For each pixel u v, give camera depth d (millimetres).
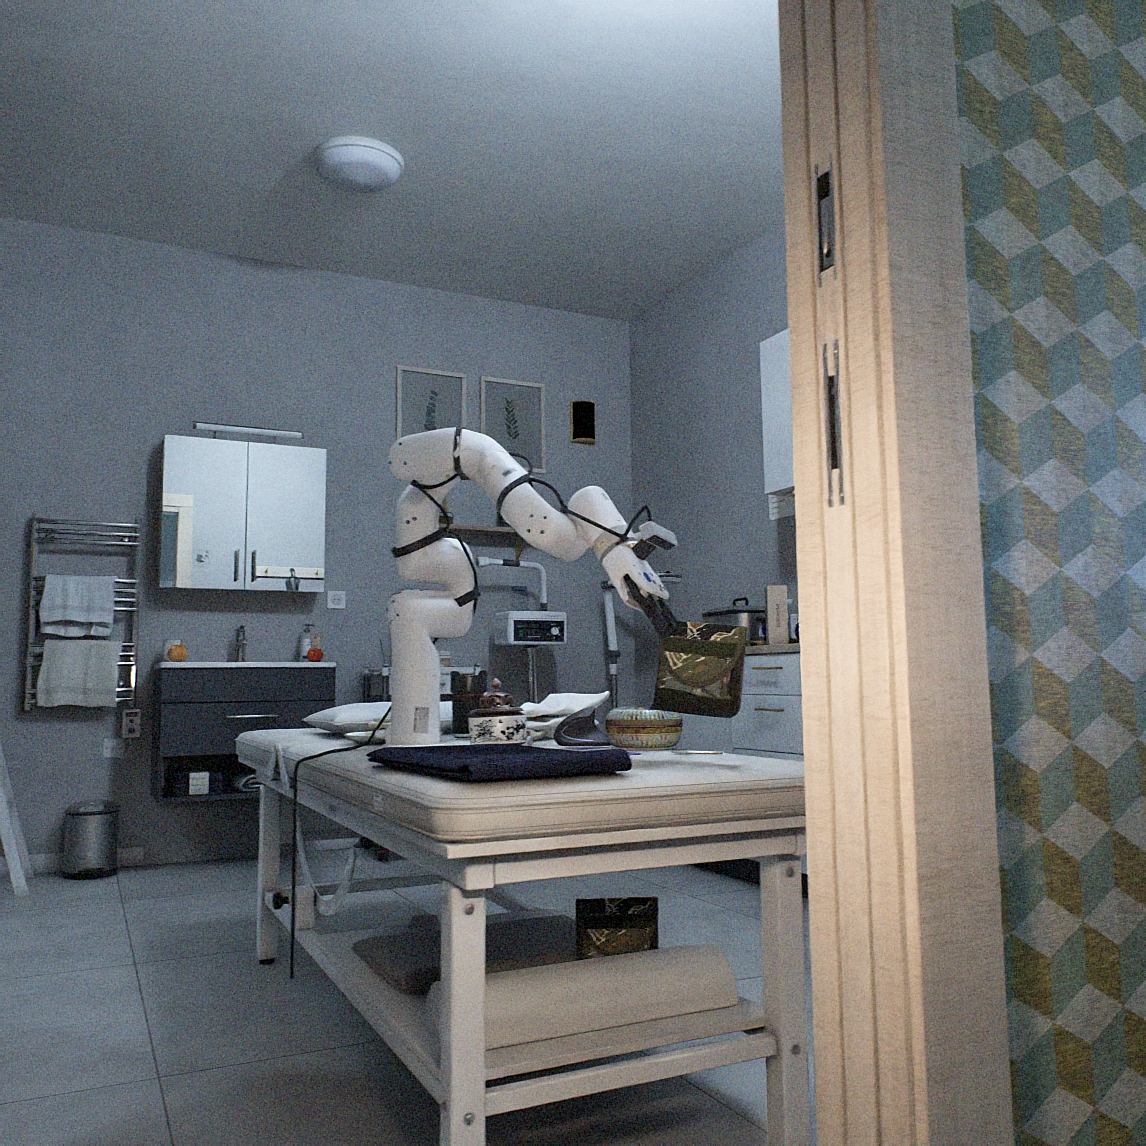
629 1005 1612
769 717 3604
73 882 3919
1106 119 1132
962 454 958
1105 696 1033
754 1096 1844
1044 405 1037
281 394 4738
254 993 2489
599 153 3830
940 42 1004
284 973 2658
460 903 1385
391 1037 1642
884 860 904
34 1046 2139
